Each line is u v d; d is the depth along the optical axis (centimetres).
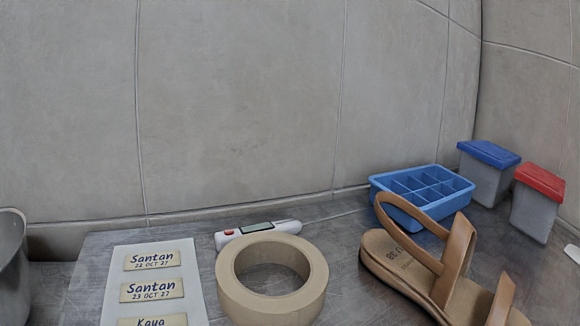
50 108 23.5
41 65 21.4
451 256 20.5
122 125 28.8
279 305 20.8
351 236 35.2
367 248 29.1
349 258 31.0
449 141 56.6
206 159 34.7
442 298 20.7
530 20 37.8
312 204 42.7
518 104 46.2
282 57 35.2
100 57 25.3
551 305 17.8
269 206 40.5
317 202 44.0
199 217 36.4
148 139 30.8
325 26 36.4
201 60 31.1
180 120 32.0
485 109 56.7
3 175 20.9
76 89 24.8
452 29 48.1
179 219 35.2
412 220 35.2
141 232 31.6
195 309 22.1
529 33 39.1
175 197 34.2
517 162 43.4
